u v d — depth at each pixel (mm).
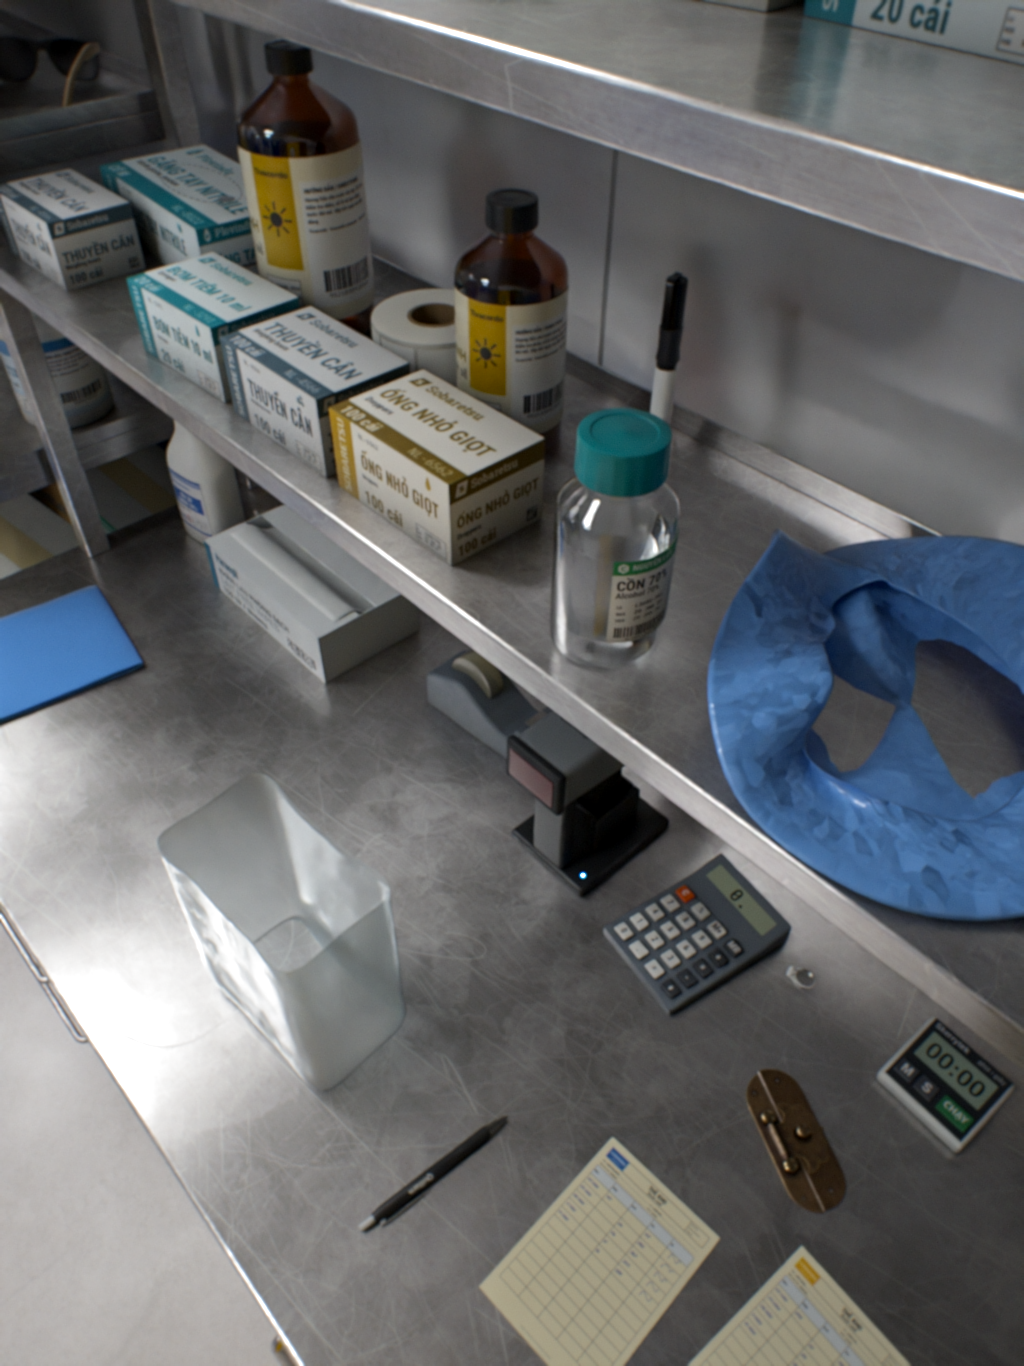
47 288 986
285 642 1197
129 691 1151
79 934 924
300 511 750
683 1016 872
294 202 813
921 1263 736
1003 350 664
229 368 784
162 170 1043
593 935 929
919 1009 879
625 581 553
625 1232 747
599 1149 791
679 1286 722
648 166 805
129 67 1221
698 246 805
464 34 410
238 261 971
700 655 614
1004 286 645
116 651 1185
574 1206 760
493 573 670
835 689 594
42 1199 1599
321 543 1240
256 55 1125
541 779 850
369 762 1077
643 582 557
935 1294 721
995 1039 457
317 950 915
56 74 1248
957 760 555
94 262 984
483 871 978
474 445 663
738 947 901
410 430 675
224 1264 1536
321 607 1151
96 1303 1497
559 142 861
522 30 413
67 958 906
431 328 812
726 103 340
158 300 823
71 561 1323
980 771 549
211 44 1181
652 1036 859
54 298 969
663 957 896
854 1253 740
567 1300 715
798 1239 746
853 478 800
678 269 831
